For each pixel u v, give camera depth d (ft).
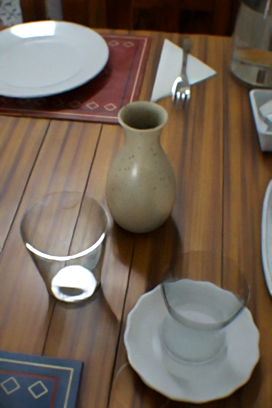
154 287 1.441
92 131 1.904
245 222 1.589
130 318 1.301
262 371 1.263
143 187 1.373
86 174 1.752
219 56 2.235
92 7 4.140
